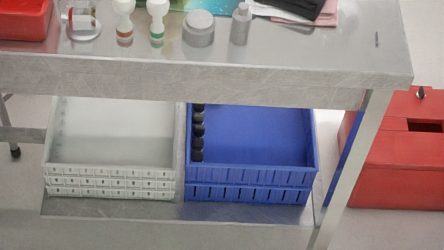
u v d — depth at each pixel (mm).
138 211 1774
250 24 1260
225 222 1777
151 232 1958
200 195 1783
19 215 1954
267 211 1804
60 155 1735
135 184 1744
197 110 1840
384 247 1991
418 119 1985
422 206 2050
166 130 1804
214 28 1261
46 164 1669
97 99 1843
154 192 1772
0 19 1204
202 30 1246
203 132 1795
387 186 1967
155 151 1765
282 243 1972
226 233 1975
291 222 1792
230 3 1340
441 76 2380
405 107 2000
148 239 1945
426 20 2529
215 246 1949
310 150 1758
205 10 1269
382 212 2056
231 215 1789
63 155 1736
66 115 1805
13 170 2034
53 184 1738
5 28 1222
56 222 1951
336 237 1997
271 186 1746
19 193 1993
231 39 1283
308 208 1820
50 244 1912
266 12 1326
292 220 1796
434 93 2038
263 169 1684
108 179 1715
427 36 2483
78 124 1792
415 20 2524
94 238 1933
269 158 1791
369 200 2023
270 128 1846
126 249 1922
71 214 1753
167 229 1967
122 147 1764
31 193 1996
